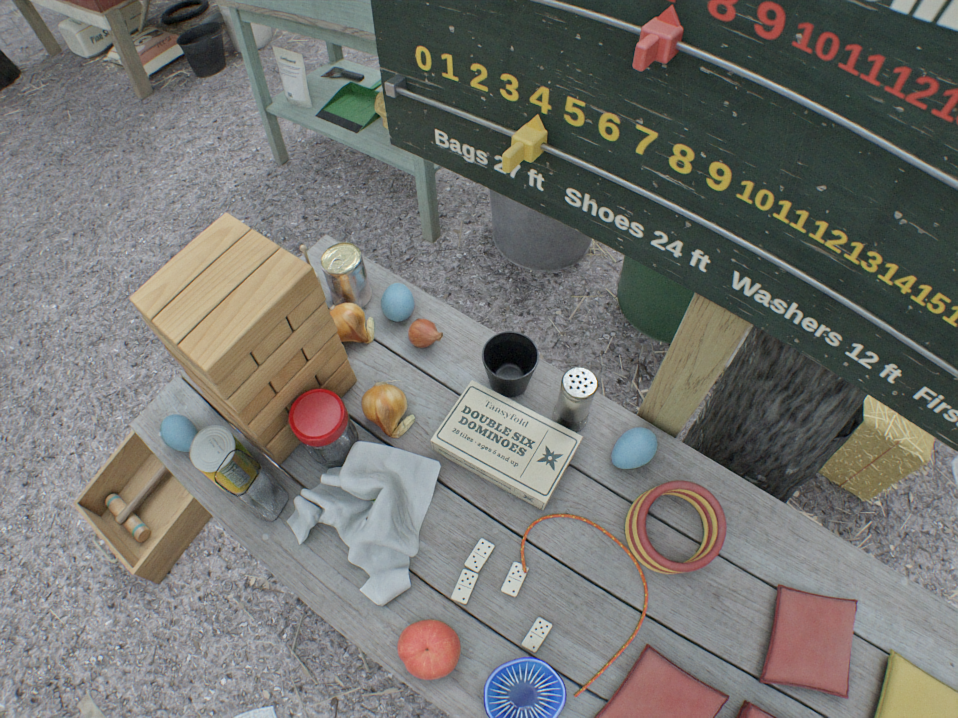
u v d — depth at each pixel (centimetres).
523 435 85.6
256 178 239.8
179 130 266.3
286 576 78.1
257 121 265.2
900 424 132.1
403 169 193.2
